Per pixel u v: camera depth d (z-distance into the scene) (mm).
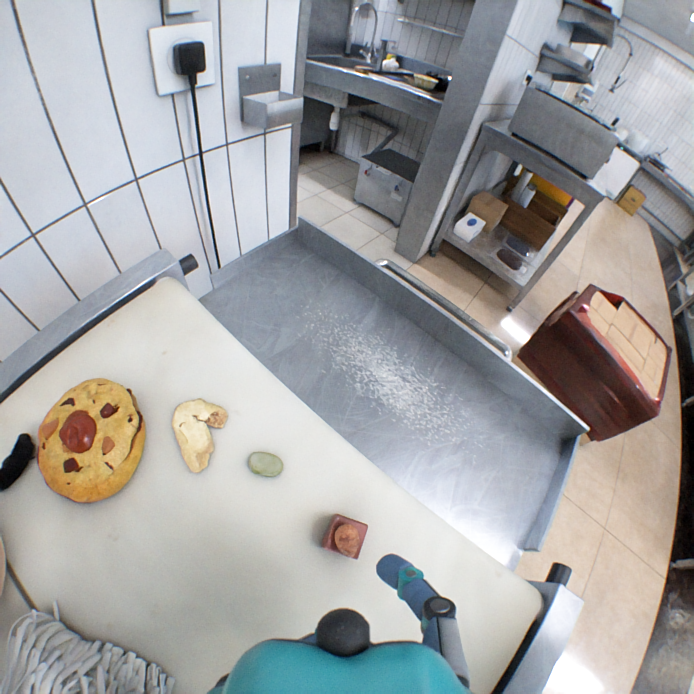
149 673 115
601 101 3215
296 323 370
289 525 200
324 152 2434
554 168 1033
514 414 350
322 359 349
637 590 866
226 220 505
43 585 129
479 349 351
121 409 200
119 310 270
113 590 146
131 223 356
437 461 305
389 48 1548
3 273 231
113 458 181
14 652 74
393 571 135
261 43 306
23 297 270
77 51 159
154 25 196
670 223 3540
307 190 2016
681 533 1029
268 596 170
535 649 156
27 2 89
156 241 412
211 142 373
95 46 169
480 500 287
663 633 728
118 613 138
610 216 3258
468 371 374
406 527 212
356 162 2400
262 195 533
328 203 1955
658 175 2984
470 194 1765
